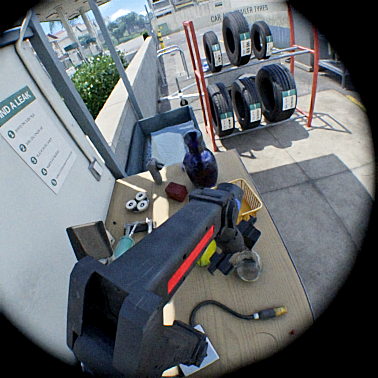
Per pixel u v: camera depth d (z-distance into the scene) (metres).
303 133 2.056
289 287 0.432
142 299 0.123
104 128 1.350
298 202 1.495
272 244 0.527
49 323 0.405
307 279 1.083
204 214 0.251
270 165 1.885
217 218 0.269
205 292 0.495
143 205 0.778
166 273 0.158
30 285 0.397
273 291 0.440
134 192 0.889
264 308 0.419
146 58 4.157
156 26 18.484
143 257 0.172
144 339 0.109
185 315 0.467
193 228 0.218
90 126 0.817
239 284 0.481
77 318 0.144
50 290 0.448
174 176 0.882
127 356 0.112
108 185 0.921
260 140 2.210
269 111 2.352
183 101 3.479
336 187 1.454
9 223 0.395
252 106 1.893
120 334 0.117
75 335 0.160
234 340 0.390
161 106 3.984
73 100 0.736
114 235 0.740
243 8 1.671
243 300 0.450
